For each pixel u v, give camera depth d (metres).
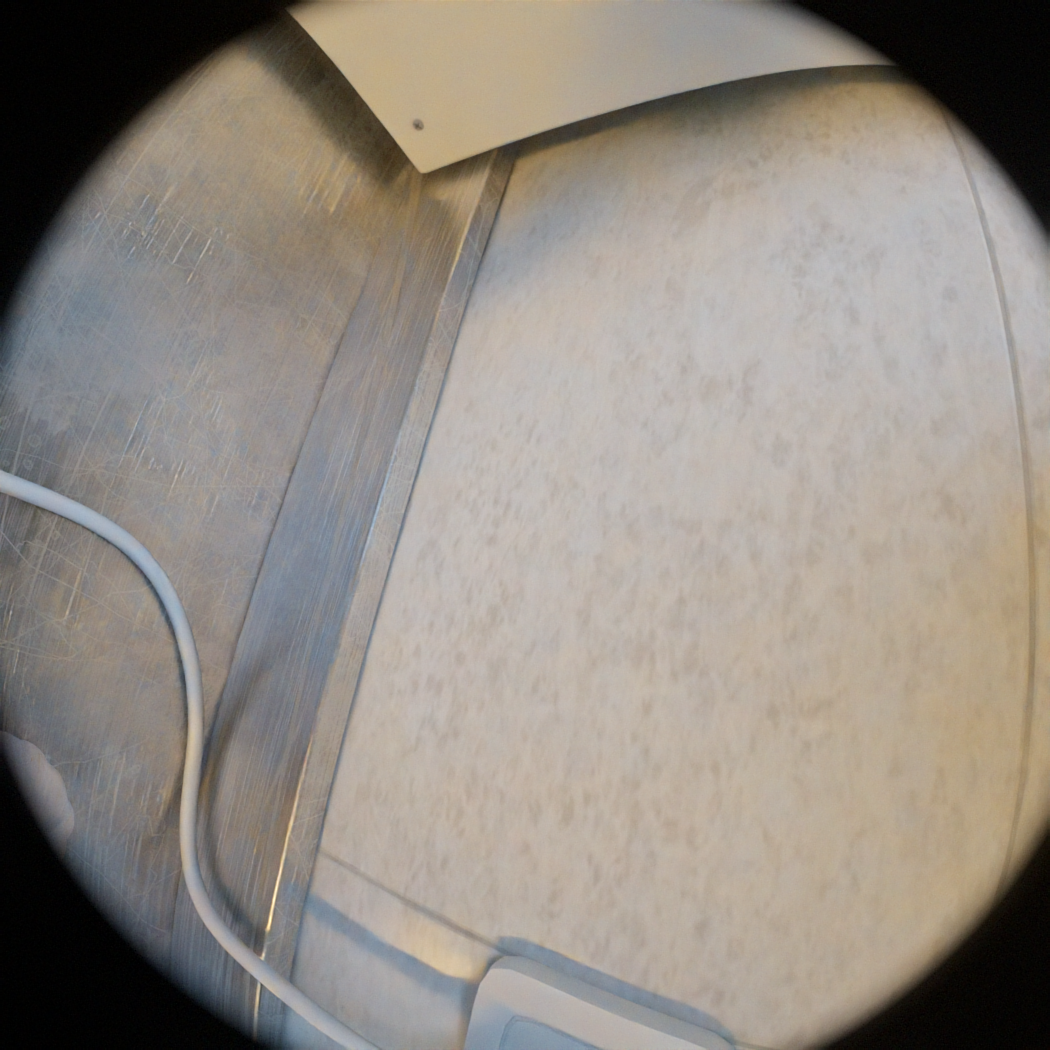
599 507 0.193
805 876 0.128
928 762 0.124
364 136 0.272
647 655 0.168
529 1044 0.133
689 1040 0.118
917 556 0.141
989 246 0.156
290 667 0.211
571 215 0.255
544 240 0.257
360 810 0.197
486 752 0.182
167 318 0.194
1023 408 0.138
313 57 0.233
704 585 0.167
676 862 0.144
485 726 0.185
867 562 0.147
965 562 0.135
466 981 0.157
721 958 0.130
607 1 0.179
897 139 0.185
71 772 0.168
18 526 0.152
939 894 0.112
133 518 0.190
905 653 0.135
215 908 0.189
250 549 0.238
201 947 0.186
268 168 0.224
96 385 0.173
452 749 0.188
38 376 0.154
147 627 0.197
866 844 0.124
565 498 0.201
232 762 0.210
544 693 0.179
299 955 0.187
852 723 0.136
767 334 0.185
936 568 0.138
